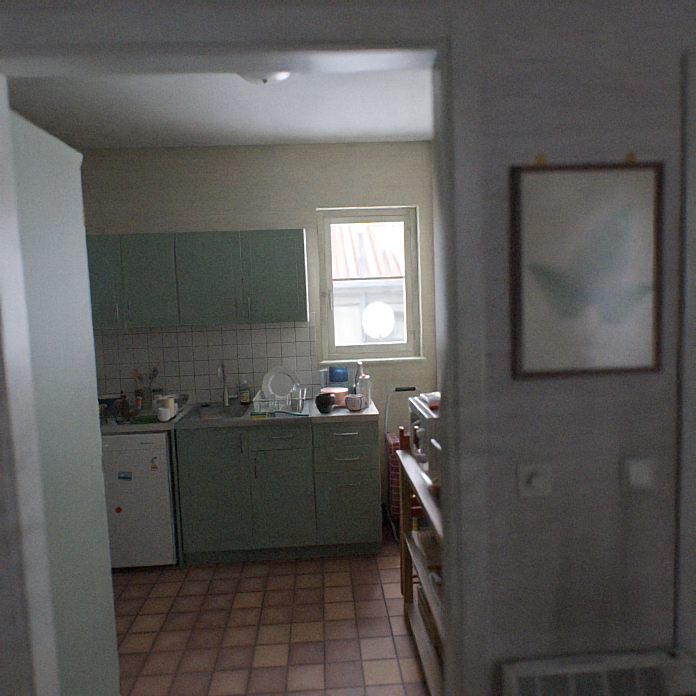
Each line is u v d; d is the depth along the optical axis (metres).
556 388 1.331
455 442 1.326
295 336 3.776
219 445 3.236
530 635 1.382
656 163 1.278
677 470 1.365
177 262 3.379
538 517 1.357
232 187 3.678
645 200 1.289
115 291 3.374
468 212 1.269
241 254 3.395
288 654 2.464
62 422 1.621
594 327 1.309
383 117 3.209
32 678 1.321
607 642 1.395
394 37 1.227
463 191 1.264
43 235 1.554
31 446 1.350
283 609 2.827
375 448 3.286
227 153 3.658
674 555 1.384
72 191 1.752
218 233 3.377
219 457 3.242
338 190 3.716
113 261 3.358
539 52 1.262
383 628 2.632
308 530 3.308
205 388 3.774
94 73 1.299
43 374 1.522
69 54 1.206
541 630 1.383
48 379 1.548
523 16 1.253
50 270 1.586
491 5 1.248
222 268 3.396
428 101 2.975
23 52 1.201
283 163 3.682
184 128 3.273
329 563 3.304
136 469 3.205
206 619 2.763
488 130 1.271
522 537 1.359
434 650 2.274
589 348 1.312
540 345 1.306
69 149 1.743
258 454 3.253
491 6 1.248
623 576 1.382
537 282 1.292
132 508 3.223
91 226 3.652
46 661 1.378
